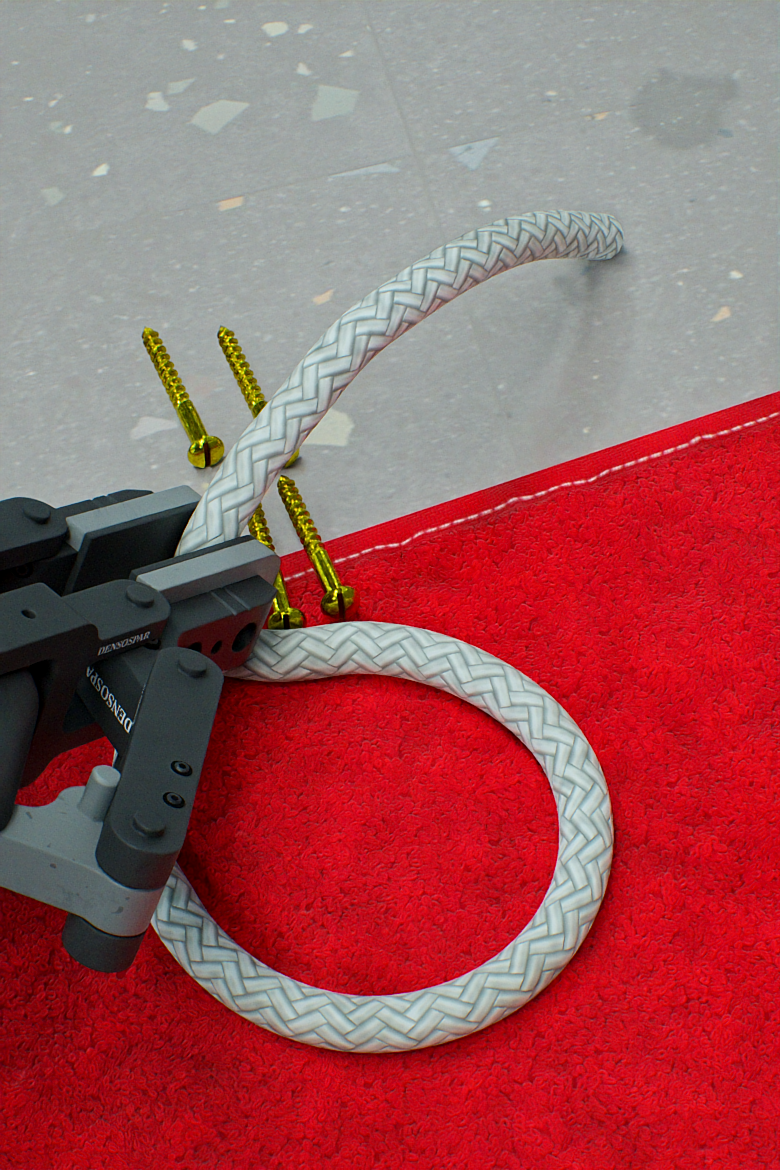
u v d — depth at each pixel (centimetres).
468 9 61.4
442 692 50.7
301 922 48.3
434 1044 46.3
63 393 56.0
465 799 49.4
